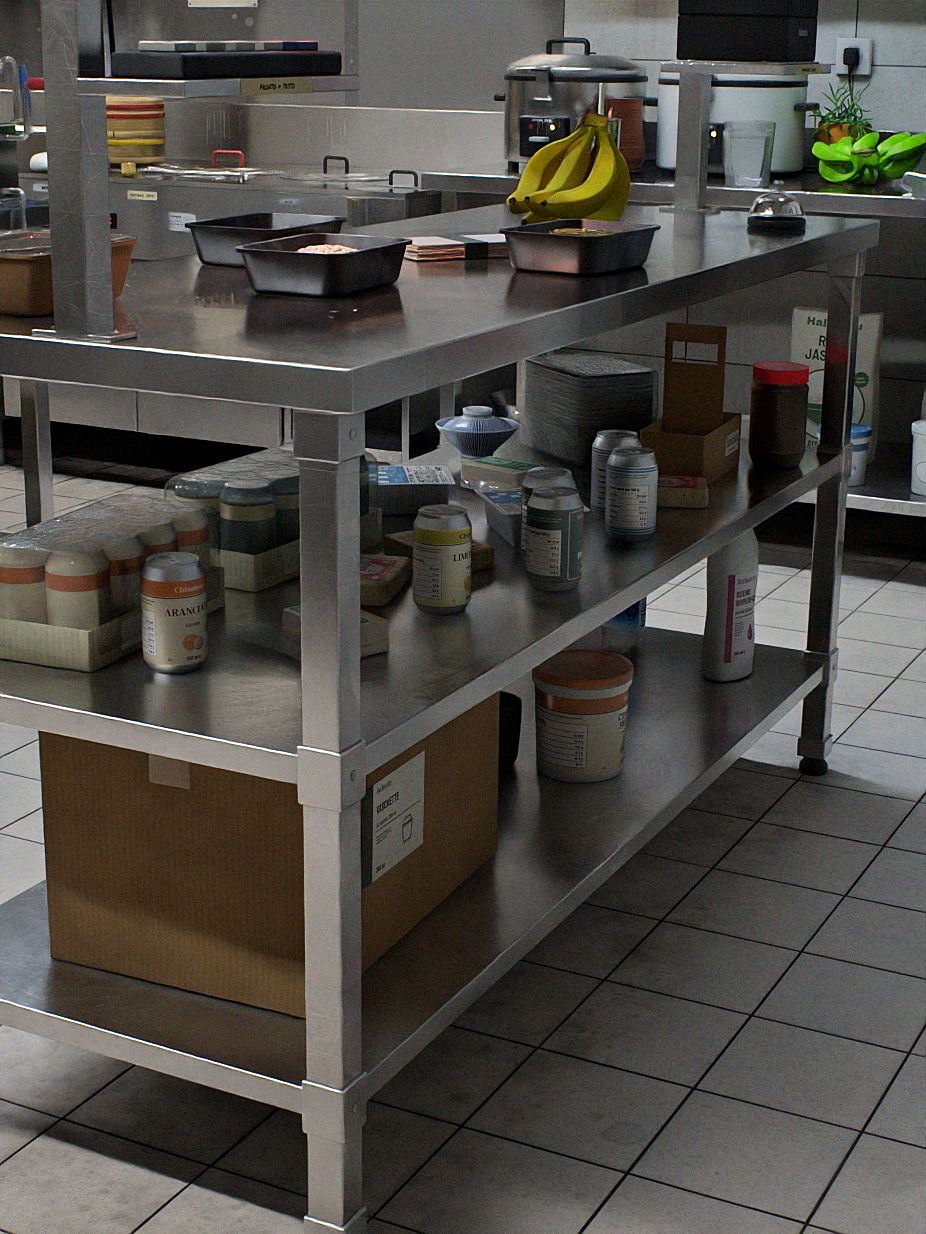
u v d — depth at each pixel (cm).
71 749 204.6
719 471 290.0
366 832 205.9
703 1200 205.7
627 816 253.9
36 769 321.8
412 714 189.3
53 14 170.2
